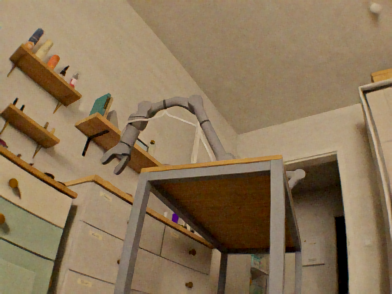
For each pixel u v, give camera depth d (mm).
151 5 2165
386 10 1841
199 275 1454
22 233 744
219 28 2295
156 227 1265
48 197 856
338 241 5890
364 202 2243
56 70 1468
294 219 1108
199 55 2563
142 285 1103
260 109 3068
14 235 719
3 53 1178
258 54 2470
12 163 767
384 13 1869
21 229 744
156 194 1031
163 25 2325
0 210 699
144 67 2184
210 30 2322
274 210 728
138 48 2164
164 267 1244
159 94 2283
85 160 1540
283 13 2087
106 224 1031
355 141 2586
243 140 3392
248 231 1365
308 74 2571
